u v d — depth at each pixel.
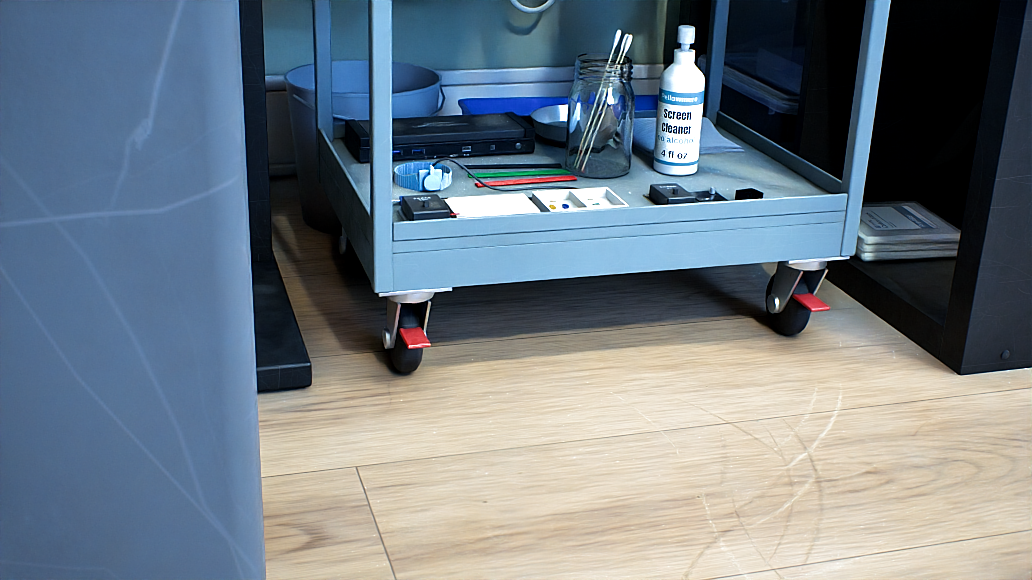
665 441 1.149
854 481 1.094
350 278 1.490
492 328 1.369
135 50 0.084
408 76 1.704
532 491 1.061
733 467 1.109
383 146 1.122
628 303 1.448
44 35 0.082
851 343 1.365
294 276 1.490
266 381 1.200
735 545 0.996
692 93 1.345
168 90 0.086
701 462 1.116
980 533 1.024
